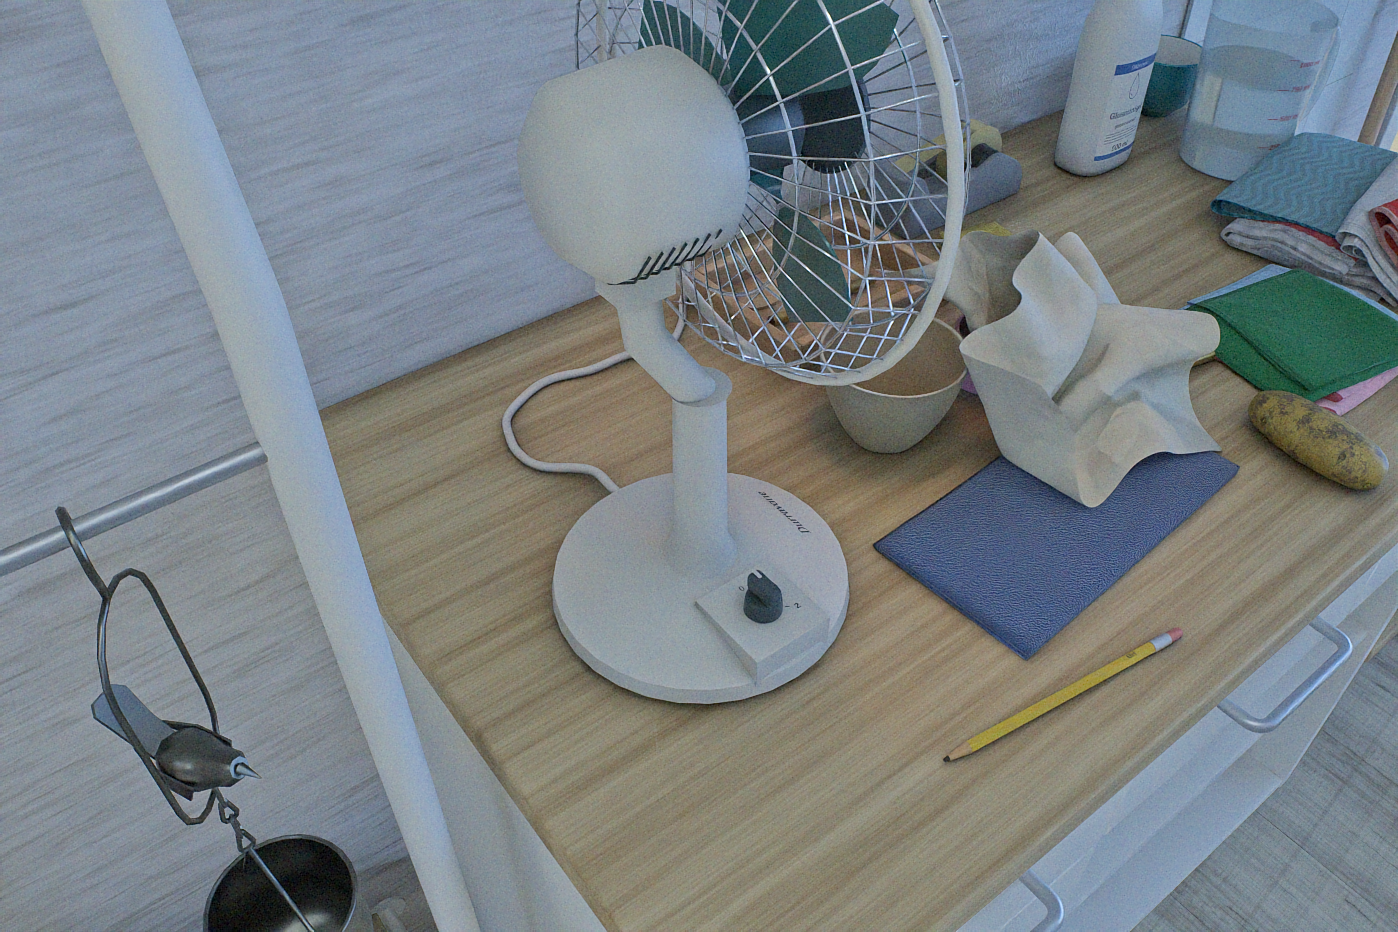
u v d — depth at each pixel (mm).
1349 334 840
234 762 418
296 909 491
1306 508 729
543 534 713
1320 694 1362
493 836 774
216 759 418
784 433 786
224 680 898
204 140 317
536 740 599
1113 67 986
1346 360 817
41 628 766
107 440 722
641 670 612
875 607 668
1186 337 741
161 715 877
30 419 681
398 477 753
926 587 679
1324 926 1427
